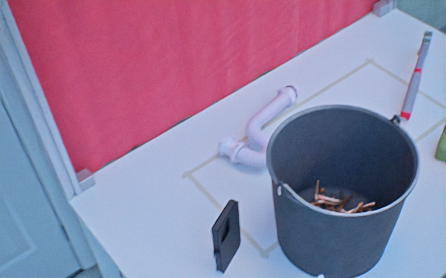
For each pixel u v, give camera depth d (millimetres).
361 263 1158
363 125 1203
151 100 1444
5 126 1587
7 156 1651
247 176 1420
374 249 1132
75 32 1191
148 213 1359
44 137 1237
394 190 1206
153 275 1242
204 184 1411
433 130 1491
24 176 1735
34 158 1702
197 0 1355
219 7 1412
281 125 1162
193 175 1433
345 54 1731
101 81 1308
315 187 1358
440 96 1579
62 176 1337
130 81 1367
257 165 1392
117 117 1406
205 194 1388
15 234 1864
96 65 1273
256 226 1315
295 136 1216
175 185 1414
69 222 1959
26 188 1768
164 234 1315
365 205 1293
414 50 1725
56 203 1869
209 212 1350
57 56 1193
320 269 1177
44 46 1161
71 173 1351
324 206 1333
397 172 1179
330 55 1732
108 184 1429
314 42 1765
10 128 1602
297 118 1183
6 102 1533
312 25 1709
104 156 1461
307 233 1089
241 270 1237
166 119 1527
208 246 1285
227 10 1441
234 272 1235
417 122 1515
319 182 1350
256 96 1624
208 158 1470
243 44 1552
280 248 1270
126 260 1272
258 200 1366
